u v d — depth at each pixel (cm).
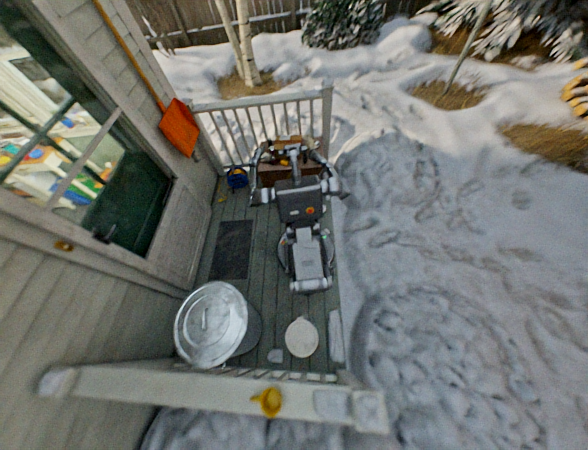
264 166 210.4
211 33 466.3
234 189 269.9
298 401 83.3
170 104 184.4
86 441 114.0
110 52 136.5
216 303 133.5
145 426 152.1
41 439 95.2
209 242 235.2
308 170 205.8
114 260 130.8
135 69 155.3
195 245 217.5
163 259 170.4
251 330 146.2
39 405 94.7
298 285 143.7
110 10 136.6
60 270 104.5
